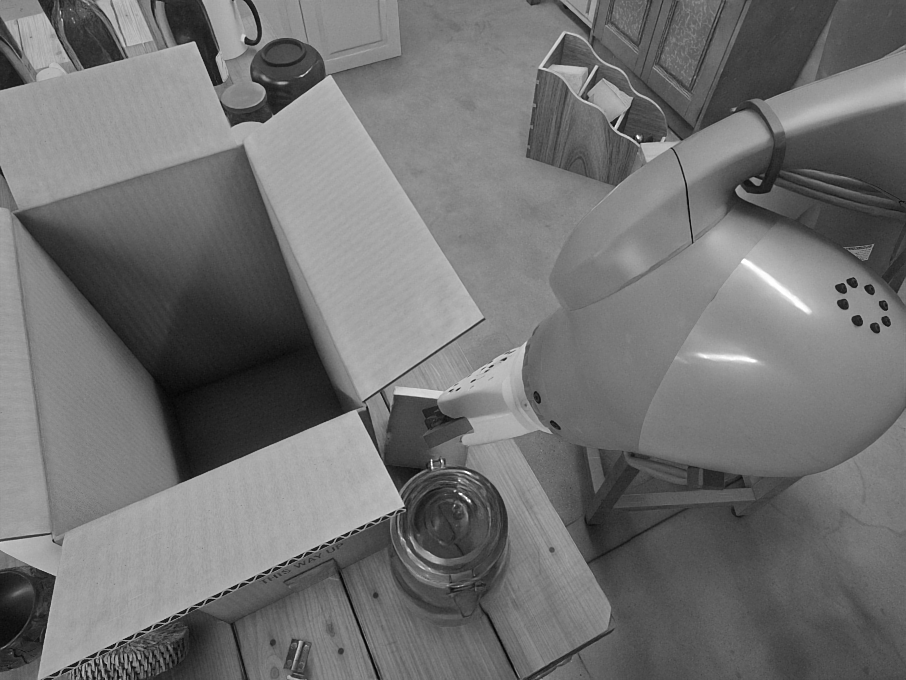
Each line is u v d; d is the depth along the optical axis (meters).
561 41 2.010
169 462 0.589
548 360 0.366
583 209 2.070
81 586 0.287
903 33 0.586
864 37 0.613
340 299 0.392
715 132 0.279
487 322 1.815
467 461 0.668
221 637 0.572
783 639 1.348
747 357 0.252
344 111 0.455
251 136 0.484
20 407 0.352
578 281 0.292
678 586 1.408
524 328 1.803
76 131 0.463
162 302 0.583
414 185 2.132
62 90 0.462
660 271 0.270
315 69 0.947
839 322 0.248
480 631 0.576
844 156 0.268
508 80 2.464
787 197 0.784
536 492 0.649
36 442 0.345
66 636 0.265
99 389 0.478
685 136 2.230
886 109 0.245
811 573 1.424
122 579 0.286
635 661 1.324
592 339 0.300
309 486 0.313
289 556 0.276
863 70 0.264
